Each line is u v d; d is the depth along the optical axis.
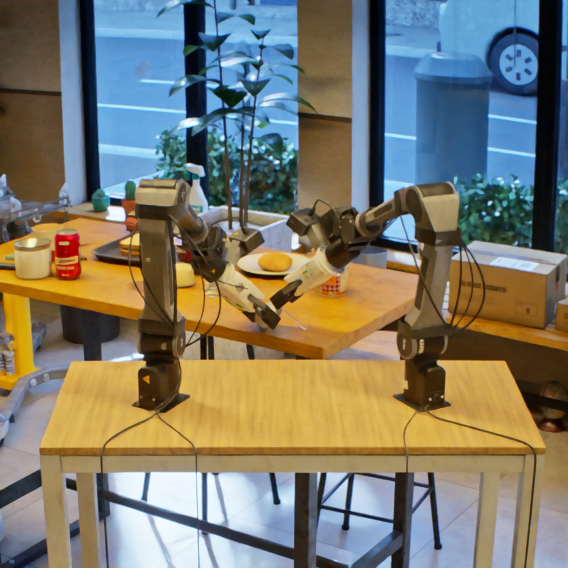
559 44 4.482
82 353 5.562
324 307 3.031
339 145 5.012
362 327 2.911
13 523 4.153
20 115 5.917
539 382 4.885
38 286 3.228
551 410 4.695
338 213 2.655
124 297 3.126
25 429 4.835
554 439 4.676
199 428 2.450
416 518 4.137
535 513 2.411
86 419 2.499
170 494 4.323
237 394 2.599
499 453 2.361
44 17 5.617
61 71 5.683
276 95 4.897
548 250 4.813
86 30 5.691
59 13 5.566
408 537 3.523
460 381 2.649
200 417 2.497
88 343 3.924
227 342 5.138
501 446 2.356
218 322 2.942
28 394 5.150
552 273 4.385
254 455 2.382
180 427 2.455
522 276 4.376
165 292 2.453
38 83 5.782
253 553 3.952
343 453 2.371
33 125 5.893
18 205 4.656
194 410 2.529
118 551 3.977
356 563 3.351
